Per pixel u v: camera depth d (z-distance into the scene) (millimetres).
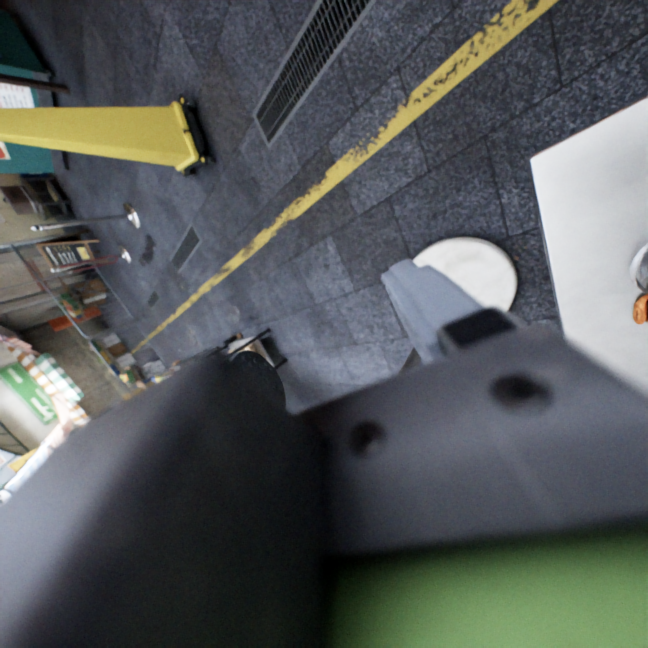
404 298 60
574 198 198
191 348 4375
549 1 658
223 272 2391
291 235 1626
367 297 1505
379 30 885
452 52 807
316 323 1925
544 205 210
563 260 220
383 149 1063
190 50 1390
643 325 210
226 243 2118
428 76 868
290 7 1010
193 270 2766
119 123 1324
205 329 3473
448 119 893
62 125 1179
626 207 185
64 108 1173
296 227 1567
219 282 2540
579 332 239
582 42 660
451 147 926
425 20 808
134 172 2464
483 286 1017
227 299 2621
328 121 1140
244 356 103
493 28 734
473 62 790
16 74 2286
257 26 1120
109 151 1369
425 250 1111
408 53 870
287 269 1815
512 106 788
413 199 1089
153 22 1445
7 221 4084
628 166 175
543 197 208
